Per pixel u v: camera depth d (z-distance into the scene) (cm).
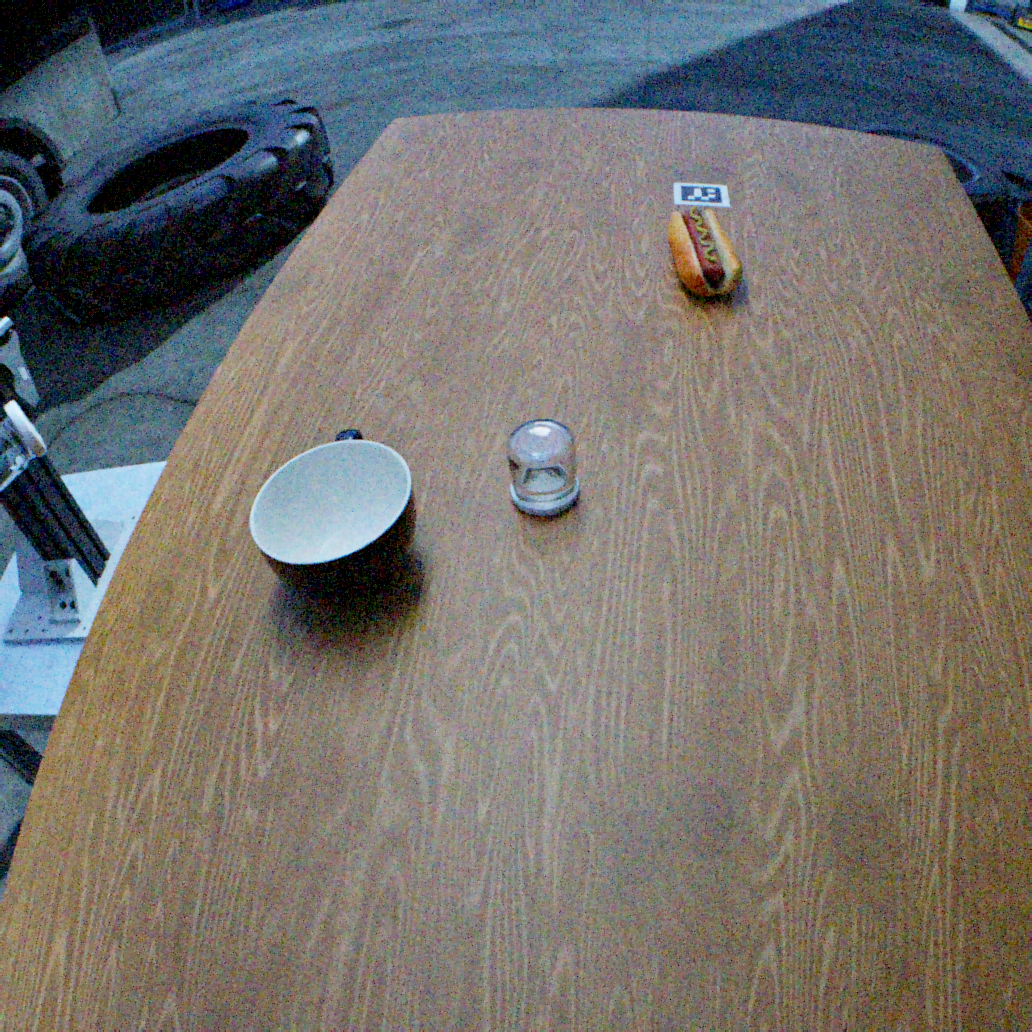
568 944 51.1
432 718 56.9
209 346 194.1
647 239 81.5
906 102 279.8
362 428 68.4
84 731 56.6
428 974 50.2
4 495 82.1
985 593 61.9
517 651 59.0
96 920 50.9
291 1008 49.2
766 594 61.2
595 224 82.9
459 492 65.0
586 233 82.0
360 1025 48.9
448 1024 49.1
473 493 65.0
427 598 60.9
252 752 55.9
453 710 57.2
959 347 74.9
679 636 59.6
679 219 76.6
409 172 90.8
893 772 55.7
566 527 63.5
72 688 58.1
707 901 52.2
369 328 74.8
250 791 54.8
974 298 79.3
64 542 91.2
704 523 63.8
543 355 72.2
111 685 58.2
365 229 84.0
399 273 79.1
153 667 58.8
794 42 315.6
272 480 56.5
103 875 52.2
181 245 187.6
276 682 58.1
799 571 62.1
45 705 94.5
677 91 269.4
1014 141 270.3
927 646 59.8
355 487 61.3
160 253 185.3
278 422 69.2
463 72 285.6
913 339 75.0
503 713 57.1
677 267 75.1
